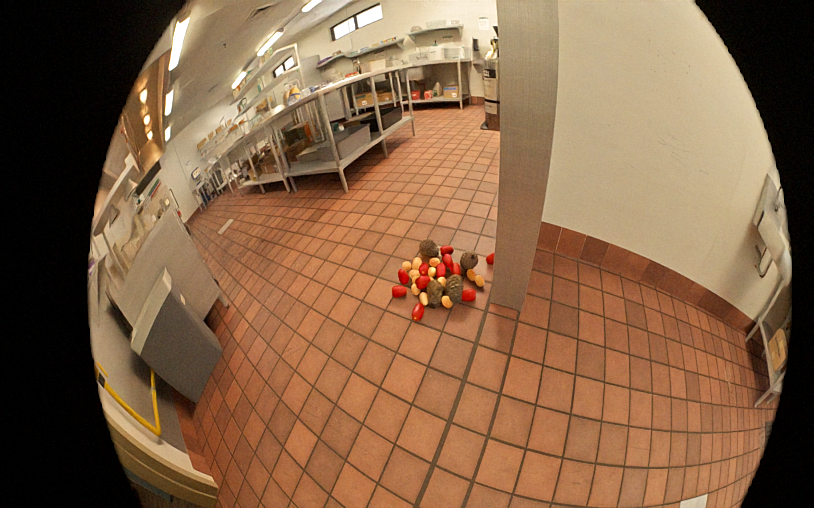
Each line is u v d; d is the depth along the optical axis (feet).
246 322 3.791
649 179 2.222
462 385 2.803
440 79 12.448
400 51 11.597
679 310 2.743
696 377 1.913
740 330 1.729
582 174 2.860
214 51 3.511
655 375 2.267
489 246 4.228
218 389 2.823
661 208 2.335
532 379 2.709
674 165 1.786
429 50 9.868
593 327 2.980
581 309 3.203
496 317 3.327
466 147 7.429
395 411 2.671
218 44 3.287
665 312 2.813
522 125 1.684
